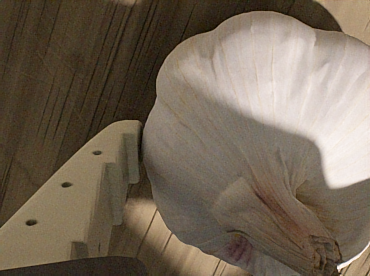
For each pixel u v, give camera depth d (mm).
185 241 126
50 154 168
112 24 150
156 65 152
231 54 113
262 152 107
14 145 169
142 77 154
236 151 109
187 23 146
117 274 77
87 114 161
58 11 152
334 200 111
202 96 113
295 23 118
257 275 126
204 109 112
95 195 108
